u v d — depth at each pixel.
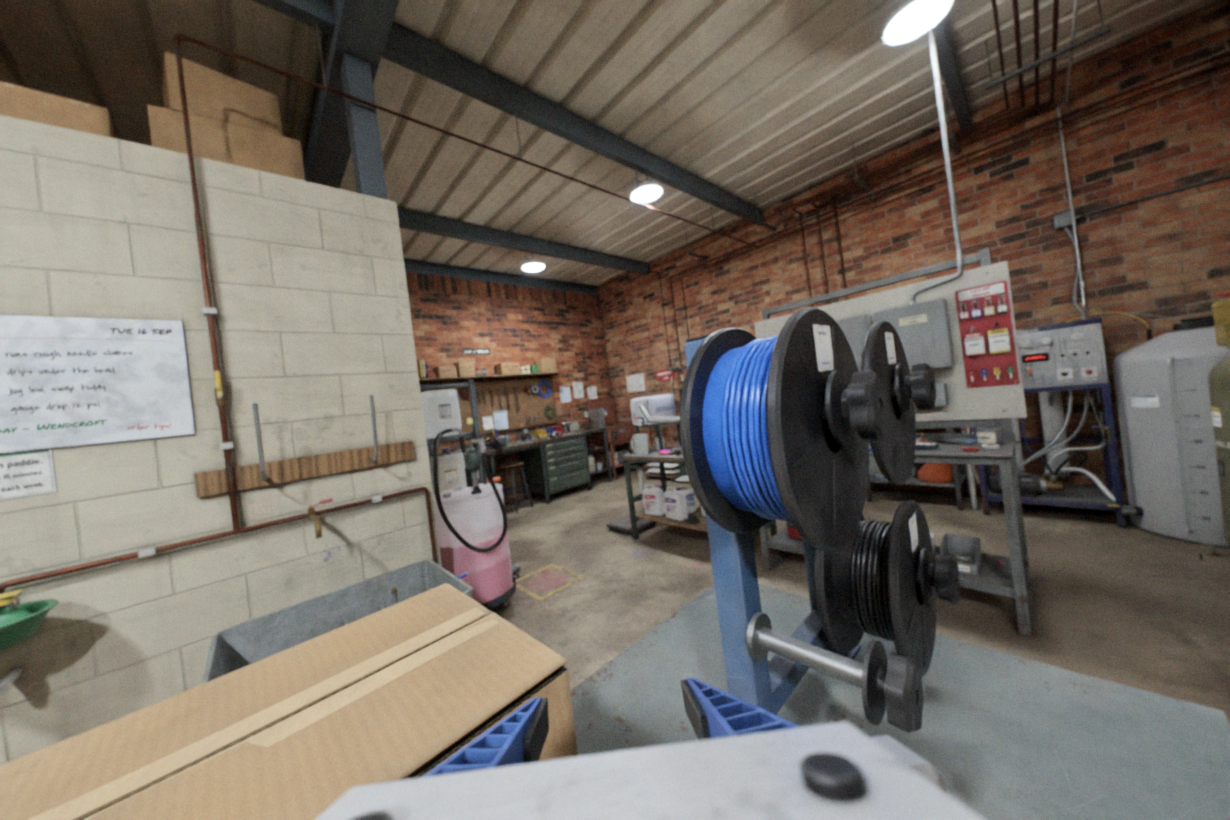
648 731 0.560
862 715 0.542
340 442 1.867
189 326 1.569
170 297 1.541
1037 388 2.980
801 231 4.531
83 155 1.424
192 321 1.576
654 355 6.536
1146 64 2.797
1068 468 3.060
